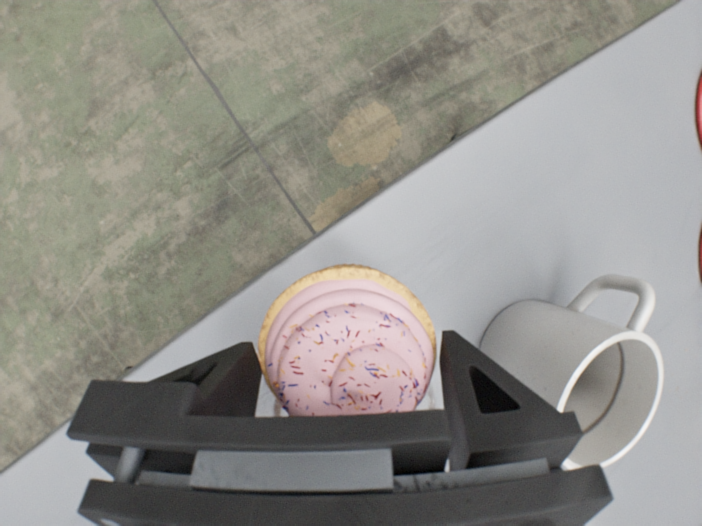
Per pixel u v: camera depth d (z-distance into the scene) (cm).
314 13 88.8
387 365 10.7
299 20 88.5
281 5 87.1
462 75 97.6
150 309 91.6
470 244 24.8
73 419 7.6
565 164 25.3
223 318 22.7
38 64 77.3
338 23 90.3
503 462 9.7
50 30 76.6
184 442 7.2
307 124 92.6
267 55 88.5
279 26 87.9
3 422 86.9
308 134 93.0
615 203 26.6
